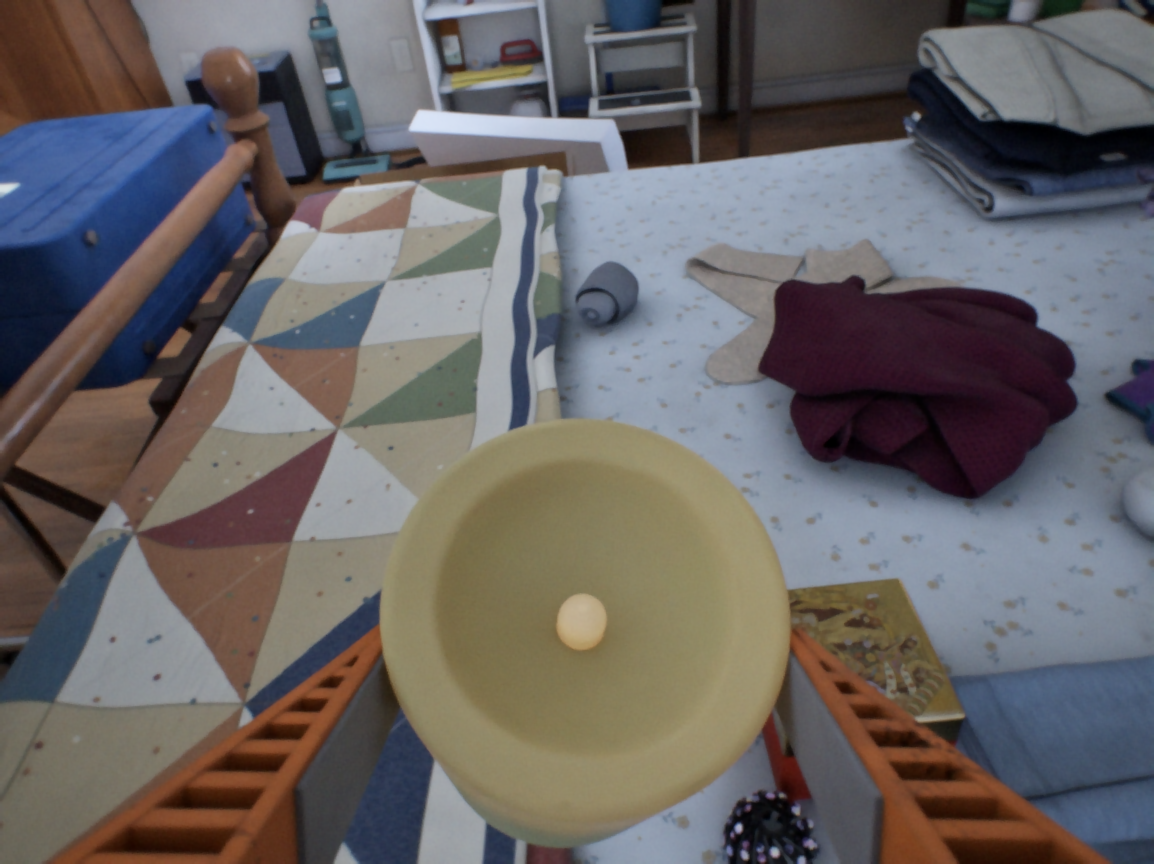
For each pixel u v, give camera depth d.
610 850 0.482
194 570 0.671
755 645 0.145
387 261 1.091
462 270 1.047
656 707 0.149
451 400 0.820
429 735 0.134
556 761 0.134
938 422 0.662
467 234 1.131
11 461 0.704
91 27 2.608
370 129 3.213
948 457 0.664
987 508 0.658
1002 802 0.099
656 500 0.164
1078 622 0.566
